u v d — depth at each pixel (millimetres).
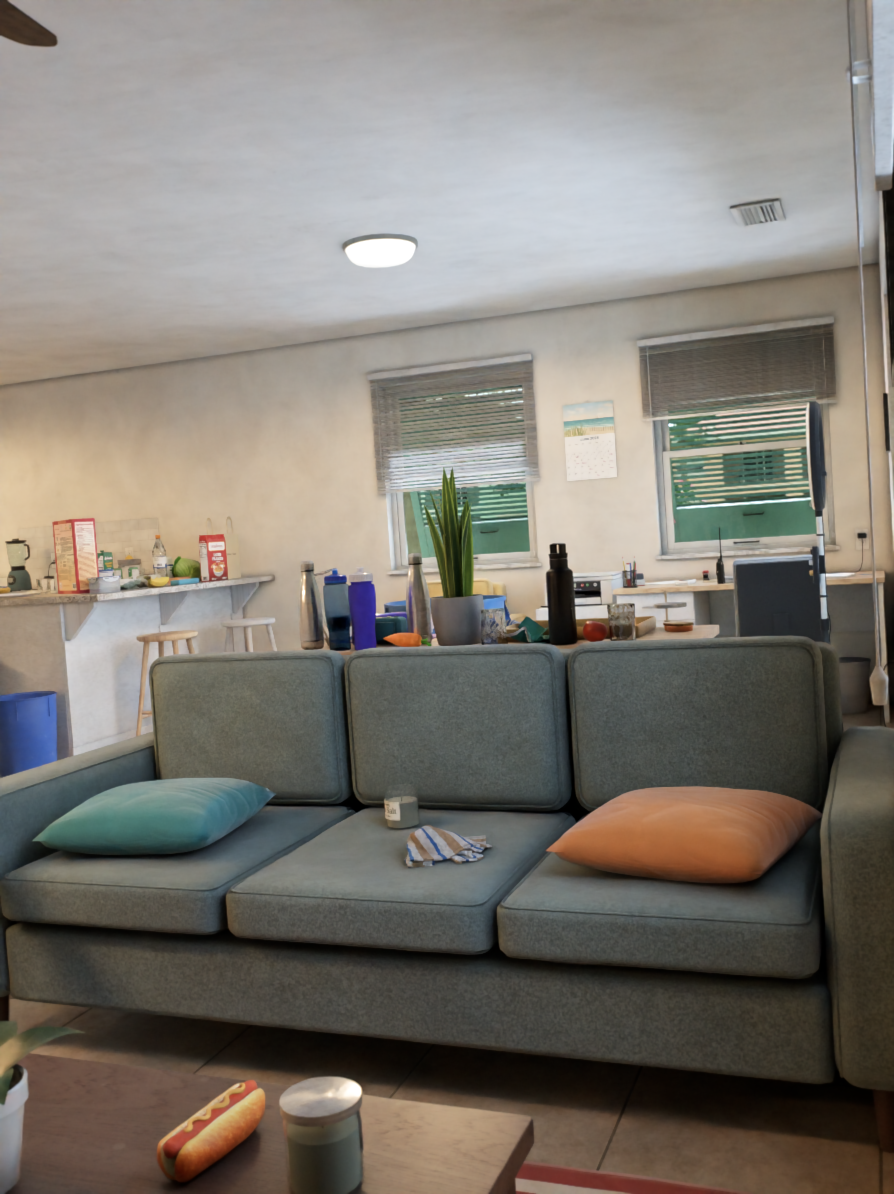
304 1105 1149
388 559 7413
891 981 1867
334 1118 1129
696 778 2542
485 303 6616
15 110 3344
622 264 5857
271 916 2267
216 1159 1206
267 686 2925
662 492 6830
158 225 4609
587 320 6841
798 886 2064
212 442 7825
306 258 5299
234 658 2981
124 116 3445
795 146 4154
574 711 2656
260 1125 1297
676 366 6646
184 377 7870
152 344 7198
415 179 4240
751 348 6480
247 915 2287
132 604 6684
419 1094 2265
